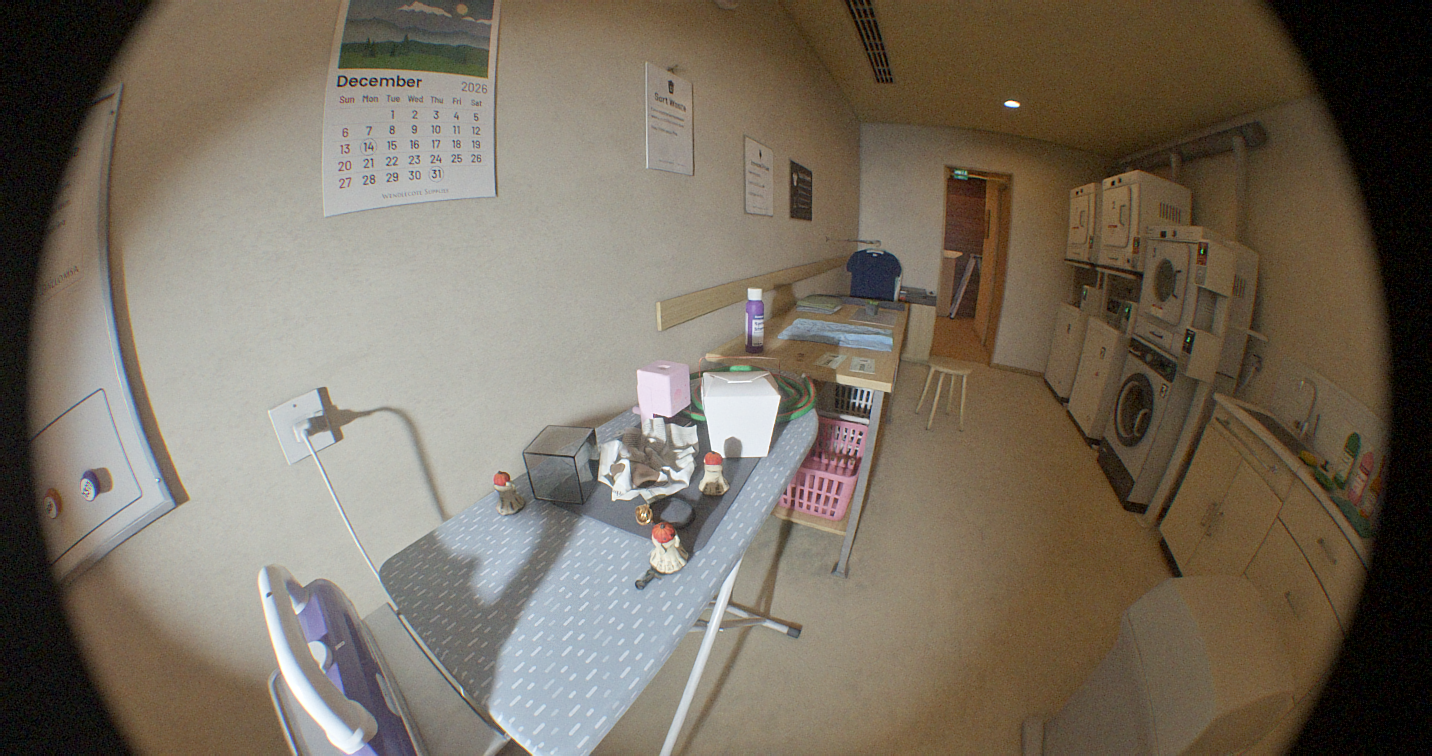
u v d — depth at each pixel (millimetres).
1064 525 1413
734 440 593
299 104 237
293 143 255
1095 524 1358
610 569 403
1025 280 3094
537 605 348
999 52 1311
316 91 250
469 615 323
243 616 239
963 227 5531
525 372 724
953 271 5553
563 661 291
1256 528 402
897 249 3680
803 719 863
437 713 223
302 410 353
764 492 533
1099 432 1969
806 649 1093
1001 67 1473
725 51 1068
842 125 2674
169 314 156
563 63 594
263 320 289
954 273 5894
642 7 704
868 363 1209
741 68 1183
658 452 603
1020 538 1407
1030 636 947
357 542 384
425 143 431
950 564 1353
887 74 2051
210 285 207
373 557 467
